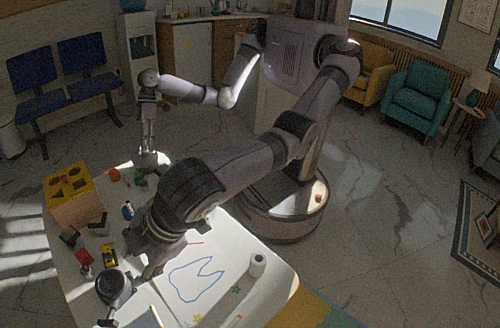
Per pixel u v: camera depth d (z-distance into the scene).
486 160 1.626
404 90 2.257
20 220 1.106
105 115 2.225
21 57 1.387
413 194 1.590
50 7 1.418
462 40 1.880
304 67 0.737
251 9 3.106
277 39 0.779
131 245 0.301
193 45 2.237
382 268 1.112
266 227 1.120
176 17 1.917
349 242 1.254
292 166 1.256
